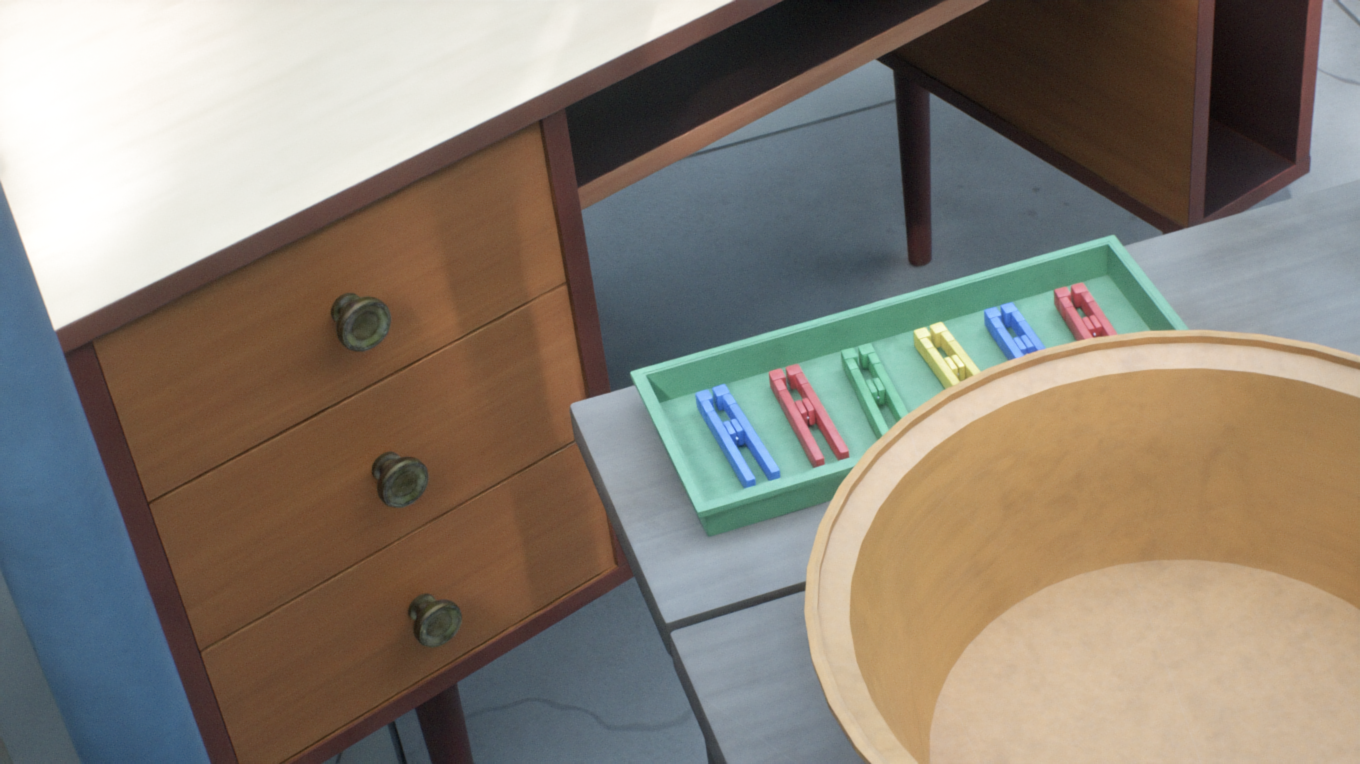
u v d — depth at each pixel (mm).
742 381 1165
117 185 1352
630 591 2103
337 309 1369
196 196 1336
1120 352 1012
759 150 2599
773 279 2423
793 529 1086
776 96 1536
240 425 1372
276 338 1356
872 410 1121
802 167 2567
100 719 833
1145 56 1811
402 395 1439
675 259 2465
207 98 1413
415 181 1362
